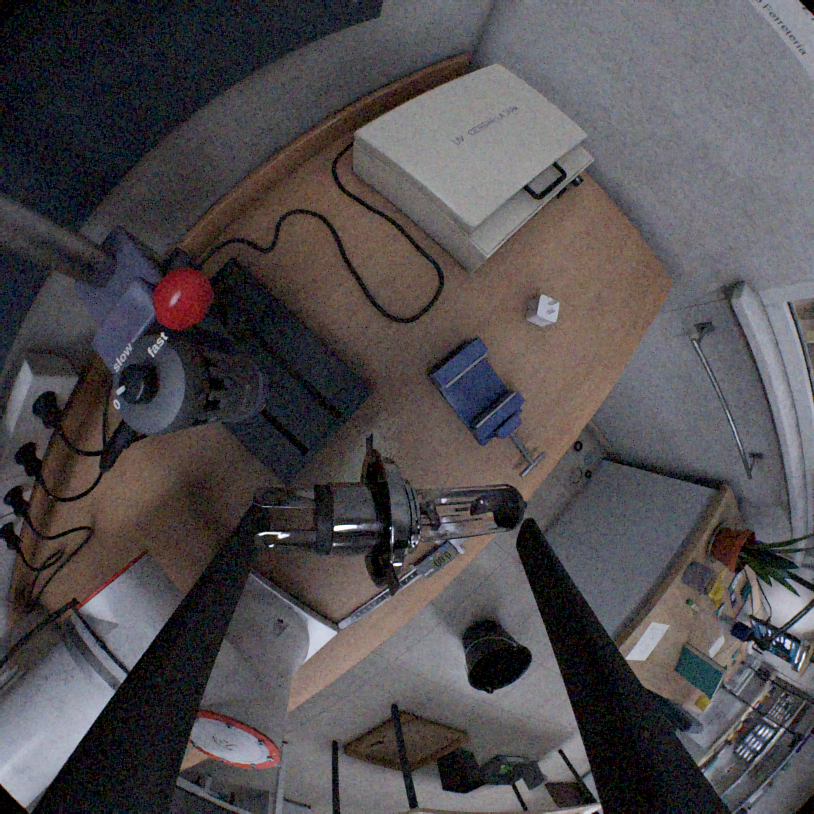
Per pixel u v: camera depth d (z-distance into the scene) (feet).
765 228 0.905
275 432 1.287
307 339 1.294
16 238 0.226
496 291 1.491
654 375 2.703
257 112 0.856
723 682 3.084
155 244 1.000
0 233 0.186
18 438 0.664
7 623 0.832
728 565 2.109
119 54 0.231
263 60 0.576
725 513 2.502
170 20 0.246
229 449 1.328
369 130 1.056
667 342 2.259
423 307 1.441
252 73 0.599
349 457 1.415
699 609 2.553
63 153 0.322
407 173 1.103
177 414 0.420
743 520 2.702
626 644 2.337
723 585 2.510
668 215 1.427
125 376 0.363
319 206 1.349
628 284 1.621
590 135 1.384
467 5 0.826
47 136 0.244
